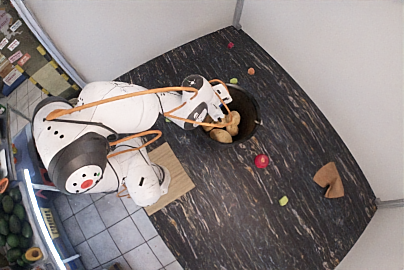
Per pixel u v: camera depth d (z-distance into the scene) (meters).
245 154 0.963
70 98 1.632
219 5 1.079
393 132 0.620
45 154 0.214
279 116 1.053
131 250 1.377
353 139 0.920
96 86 0.270
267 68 1.186
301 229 0.816
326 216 0.837
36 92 1.949
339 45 0.715
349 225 0.808
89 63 0.878
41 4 0.436
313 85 1.033
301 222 0.830
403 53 0.407
